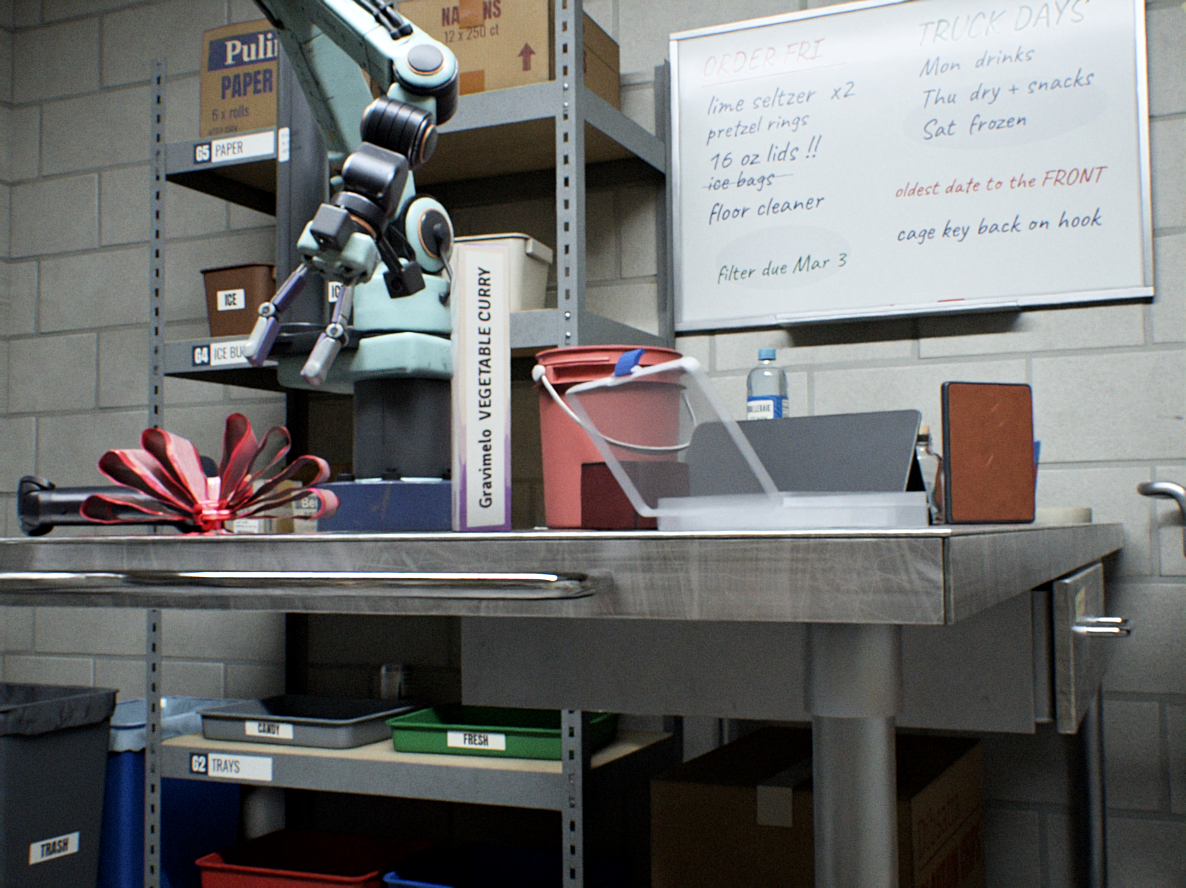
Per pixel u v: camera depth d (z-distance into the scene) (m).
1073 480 2.305
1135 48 2.284
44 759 2.362
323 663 2.922
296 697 2.764
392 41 1.036
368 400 1.248
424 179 2.796
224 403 3.067
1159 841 2.223
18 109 3.378
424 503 1.204
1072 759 2.284
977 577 0.646
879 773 0.633
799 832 1.699
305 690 2.914
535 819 2.692
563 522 1.453
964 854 1.930
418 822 2.803
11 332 3.350
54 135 3.322
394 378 1.240
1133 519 2.263
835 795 0.634
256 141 2.467
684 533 0.629
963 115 2.397
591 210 2.707
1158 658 2.237
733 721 2.438
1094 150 2.303
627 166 2.656
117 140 3.237
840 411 2.477
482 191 2.789
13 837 2.302
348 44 1.075
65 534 3.244
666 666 1.271
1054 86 2.336
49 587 0.716
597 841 2.635
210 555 0.743
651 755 2.421
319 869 2.740
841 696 0.630
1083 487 2.298
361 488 1.204
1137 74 2.277
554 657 1.320
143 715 2.984
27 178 3.353
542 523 2.718
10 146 3.374
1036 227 2.337
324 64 1.170
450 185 2.822
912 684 1.176
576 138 2.200
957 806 1.893
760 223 2.544
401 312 1.244
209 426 3.079
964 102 2.398
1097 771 2.180
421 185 2.845
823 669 0.636
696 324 2.582
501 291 0.867
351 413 2.922
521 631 1.336
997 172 2.368
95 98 3.273
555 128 2.449
